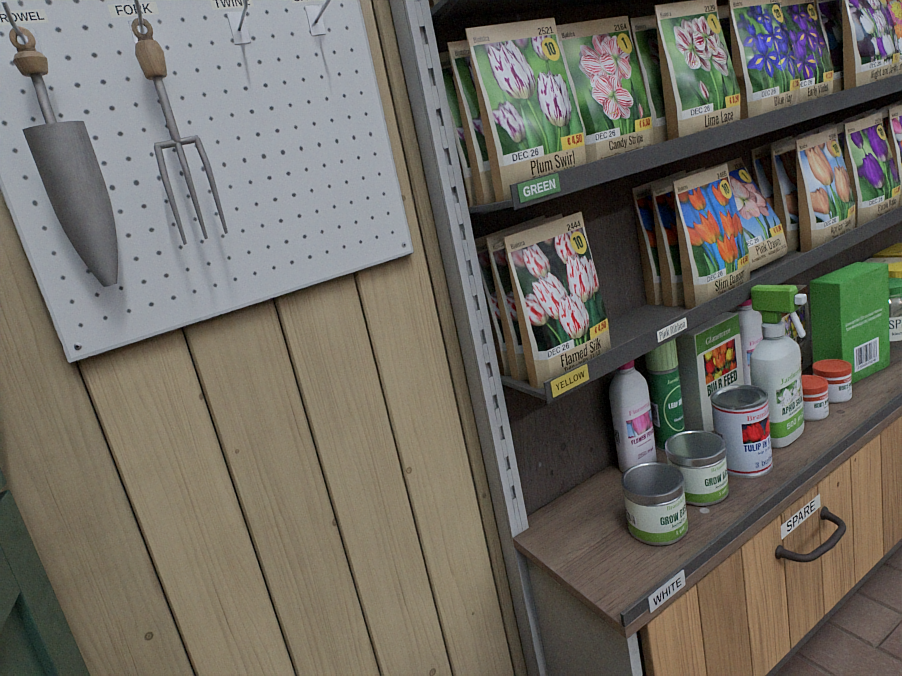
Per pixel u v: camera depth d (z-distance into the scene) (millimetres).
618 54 829
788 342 912
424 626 888
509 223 854
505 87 692
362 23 717
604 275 962
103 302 610
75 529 636
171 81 619
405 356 819
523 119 697
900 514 1012
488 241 787
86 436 631
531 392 775
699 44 857
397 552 849
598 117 797
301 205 704
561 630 866
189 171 592
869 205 1123
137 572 673
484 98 689
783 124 931
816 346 1092
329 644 809
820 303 1060
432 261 824
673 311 942
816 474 850
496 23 805
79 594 645
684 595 724
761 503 789
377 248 760
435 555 883
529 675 997
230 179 660
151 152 617
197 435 690
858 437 902
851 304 1034
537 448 930
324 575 793
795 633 874
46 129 528
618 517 870
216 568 718
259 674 762
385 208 760
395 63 763
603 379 988
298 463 757
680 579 709
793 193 1091
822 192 1047
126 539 663
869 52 1056
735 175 1080
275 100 675
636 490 788
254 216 678
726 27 971
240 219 670
